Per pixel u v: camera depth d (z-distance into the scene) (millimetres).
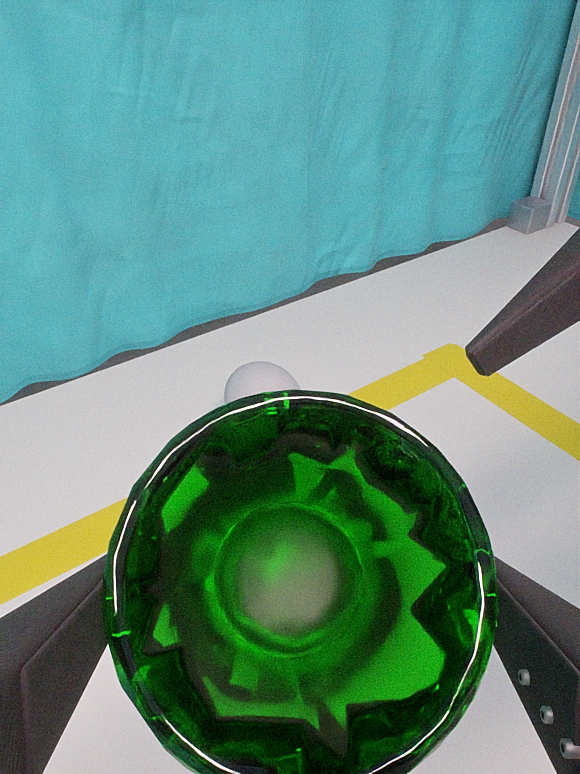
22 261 530
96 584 131
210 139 580
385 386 594
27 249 525
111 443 535
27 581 427
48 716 103
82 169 527
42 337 575
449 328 674
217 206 620
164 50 516
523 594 124
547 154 835
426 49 670
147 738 347
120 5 476
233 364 624
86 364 610
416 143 728
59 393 589
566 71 775
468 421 554
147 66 513
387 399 579
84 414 565
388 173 734
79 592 124
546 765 336
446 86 701
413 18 645
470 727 351
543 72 793
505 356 191
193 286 654
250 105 578
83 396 585
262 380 501
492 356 190
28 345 578
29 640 103
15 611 114
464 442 533
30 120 475
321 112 636
